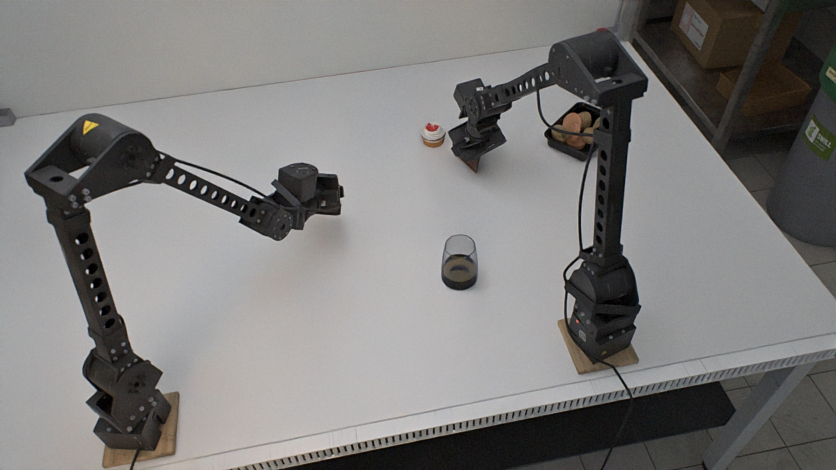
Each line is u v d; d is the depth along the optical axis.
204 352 1.227
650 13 3.075
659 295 1.282
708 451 1.751
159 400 1.089
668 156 1.566
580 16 1.875
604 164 0.956
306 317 1.274
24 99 1.731
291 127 1.697
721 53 2.687
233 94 1.810
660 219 1.423
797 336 1.207
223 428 1.119
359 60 1.839
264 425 1.120
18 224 1.482
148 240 1.433
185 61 1.738
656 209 1.445
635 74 0.899
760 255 1.343
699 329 1.224
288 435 1.106
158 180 0.877
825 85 2.008
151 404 1.050
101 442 1.110
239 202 1.075
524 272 1.334
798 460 1.804
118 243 1.430
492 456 1.599
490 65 1.866
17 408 1.161
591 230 1.408
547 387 1.152
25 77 1.686
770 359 1.179
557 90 1.770
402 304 1.288
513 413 1.142
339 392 1.158
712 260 1.338
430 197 1.497
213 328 1.264
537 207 1.462
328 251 1.392
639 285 1.300
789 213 2.323
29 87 1.708
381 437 1.101
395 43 1.821
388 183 1.535
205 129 1.704
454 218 1.448
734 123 2.399
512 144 1.618
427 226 1.433
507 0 1.790
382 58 1.849
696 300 1.270
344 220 1.455
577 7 1.851
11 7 1.549
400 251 1.385
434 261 1.362
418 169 1.566
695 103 2.582
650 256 1.352
